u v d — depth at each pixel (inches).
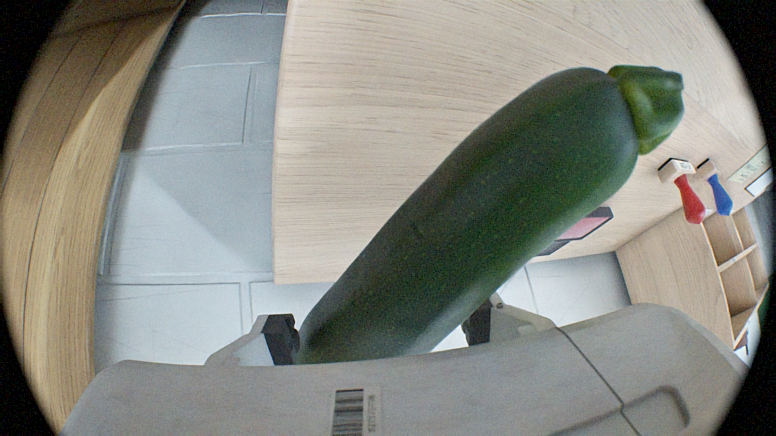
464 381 3.07
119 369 3.32
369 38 5.71
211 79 23.21
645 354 2.73
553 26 5.70
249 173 20.60
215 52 24.70
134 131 19.39
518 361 3.19
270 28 27.83
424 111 7.82
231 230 18.67
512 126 2.82
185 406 2.86
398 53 6.15
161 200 18.07
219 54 24.70
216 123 21.56
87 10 19.83
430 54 6.27
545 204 2.78
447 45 6.10
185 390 3.10
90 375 10.77
